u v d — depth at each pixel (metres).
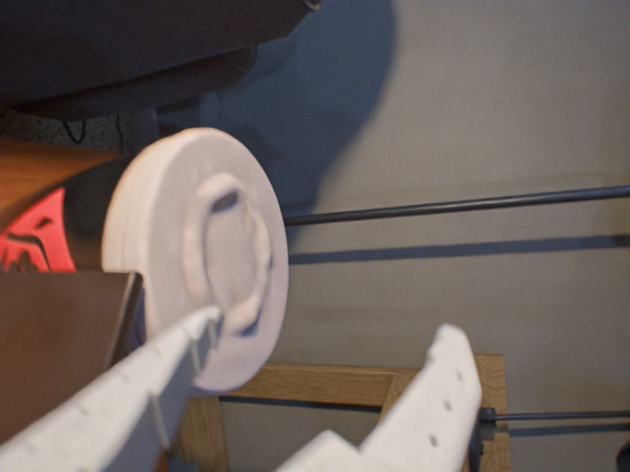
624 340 0.875
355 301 1.060
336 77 1.005
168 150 0.201
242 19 0.448
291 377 1.082
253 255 0.267
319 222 0.845
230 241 0.241
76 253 0.193
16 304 0.173
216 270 0.226
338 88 1.007
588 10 0.825
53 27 0.419
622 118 0.829
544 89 0.866
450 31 0.911
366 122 0.995
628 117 0.825
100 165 0.231
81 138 1.036
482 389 0.947
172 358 0.094
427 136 0.954
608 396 0.897
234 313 0.238
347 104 1.005
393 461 0.068
